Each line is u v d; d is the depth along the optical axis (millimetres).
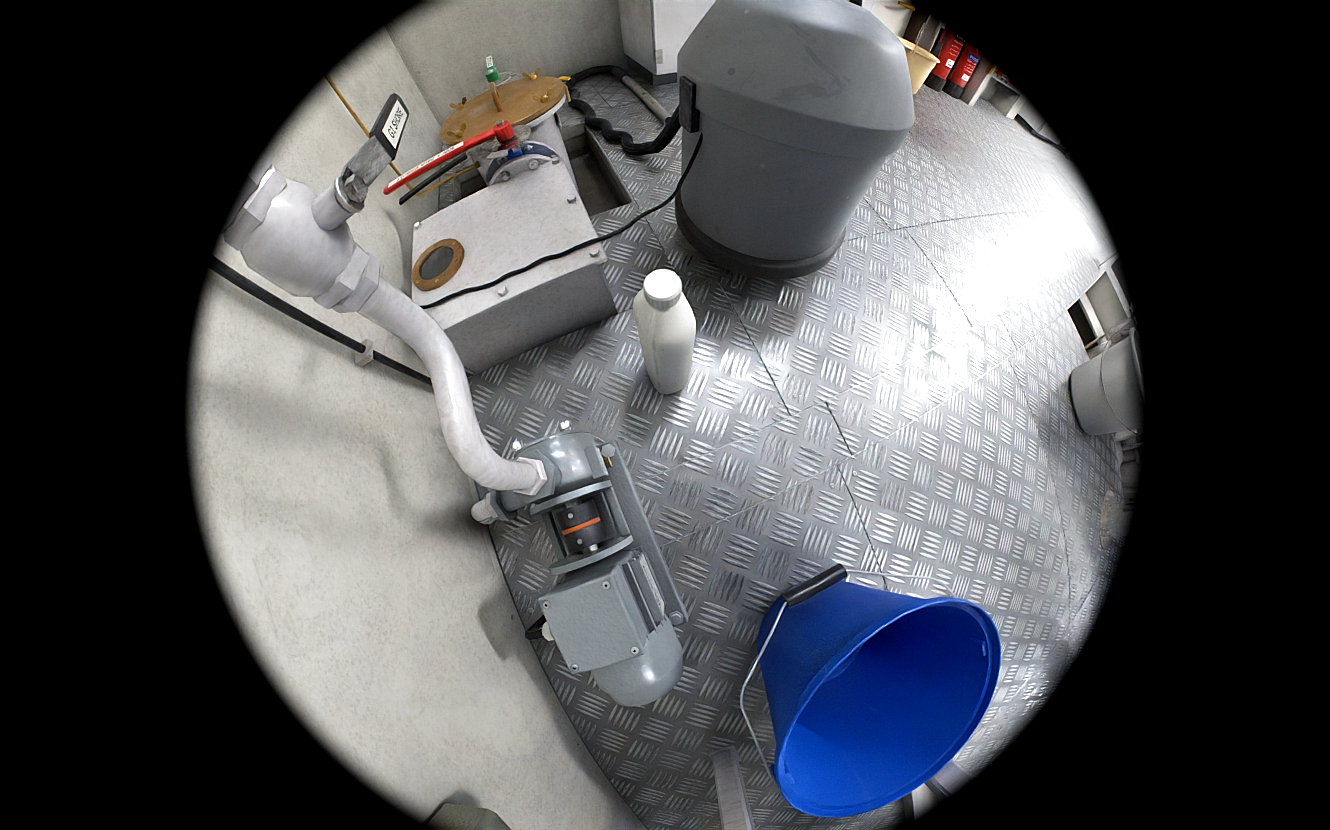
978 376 524
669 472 500
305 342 228
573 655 263
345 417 271
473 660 303
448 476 436
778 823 315
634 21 600
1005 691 339
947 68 754
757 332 554
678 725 397
